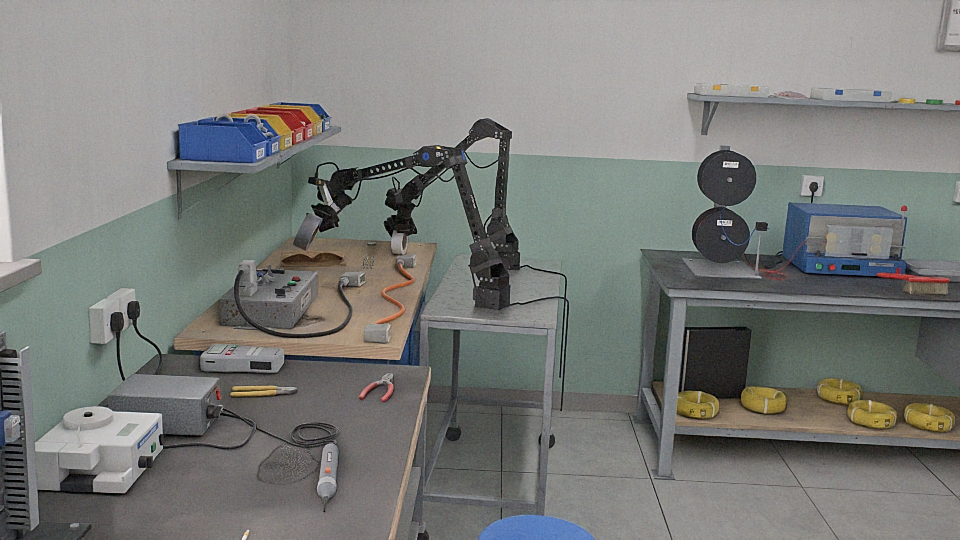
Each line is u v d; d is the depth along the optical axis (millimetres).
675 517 3422
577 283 4267
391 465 1918
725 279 3683
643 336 4244
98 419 1841
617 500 3531
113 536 1607
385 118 4115
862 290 3602
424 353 2962
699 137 4104
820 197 4153
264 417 2135
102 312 2154
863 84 4037
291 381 2368
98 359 2222
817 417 3946
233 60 3209
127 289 2321
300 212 4220
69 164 2027
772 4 3970
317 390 2314
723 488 3672
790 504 3567
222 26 3069
